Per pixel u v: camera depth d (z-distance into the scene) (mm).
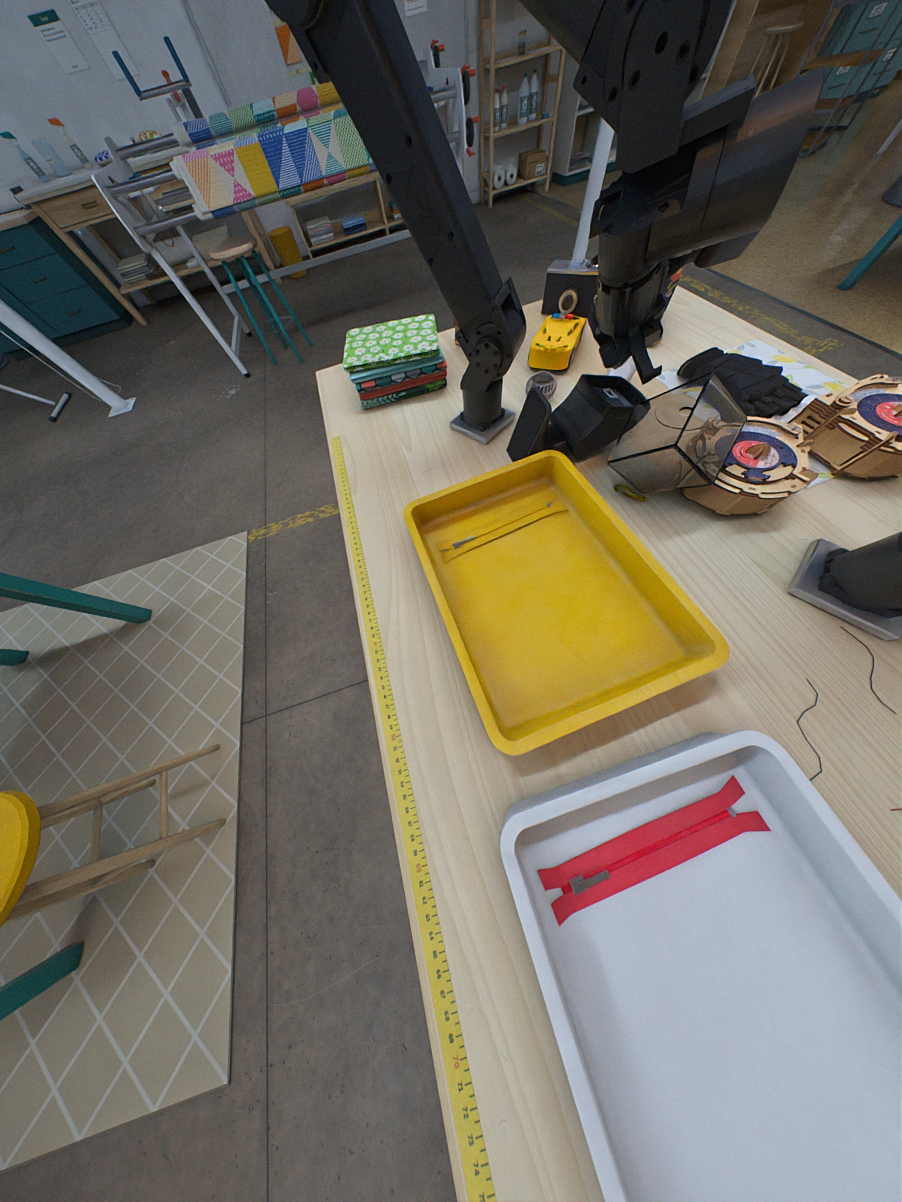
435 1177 588
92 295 2808
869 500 306
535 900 199
